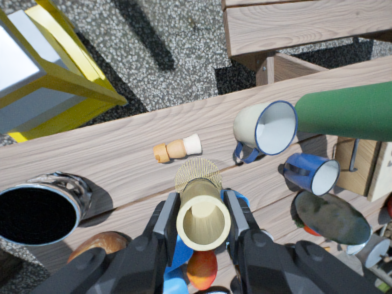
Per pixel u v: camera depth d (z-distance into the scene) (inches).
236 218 2.72
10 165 7.62
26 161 7.78
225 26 20.33
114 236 10.05
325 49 45.58
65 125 24.07
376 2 26.05
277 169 14.00
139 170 9.82
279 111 9.74
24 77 8.19
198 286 11.29
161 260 2.32
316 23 23.58
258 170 13.26
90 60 23.01
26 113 19.31
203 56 35.19
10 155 7.50
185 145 9.16
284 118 9.73
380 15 27.20
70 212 7.23
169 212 2.95
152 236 2.31
